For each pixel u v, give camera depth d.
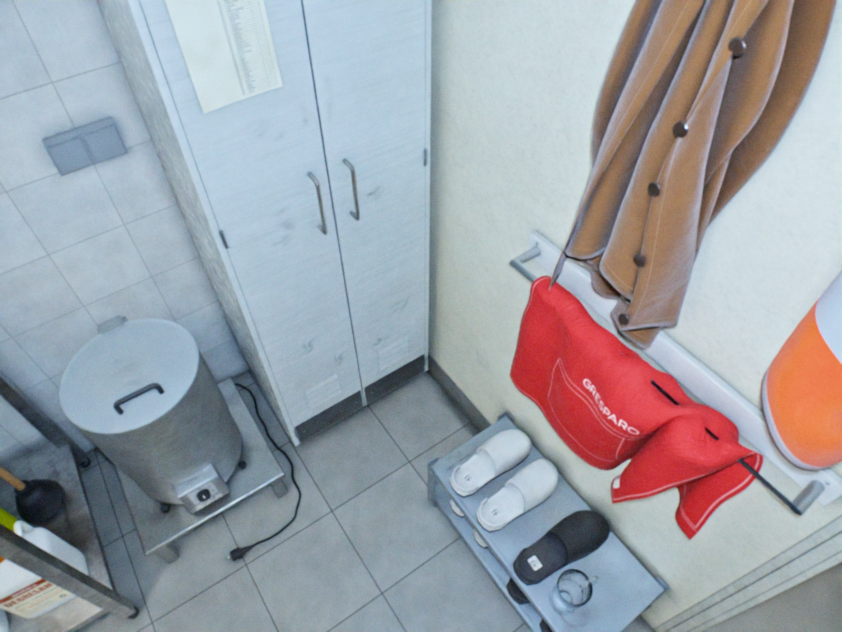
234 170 0.995
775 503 0.895
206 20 0.801
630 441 0.979
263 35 0.866
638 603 1.290
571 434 1.150
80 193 1.287
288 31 0.887
